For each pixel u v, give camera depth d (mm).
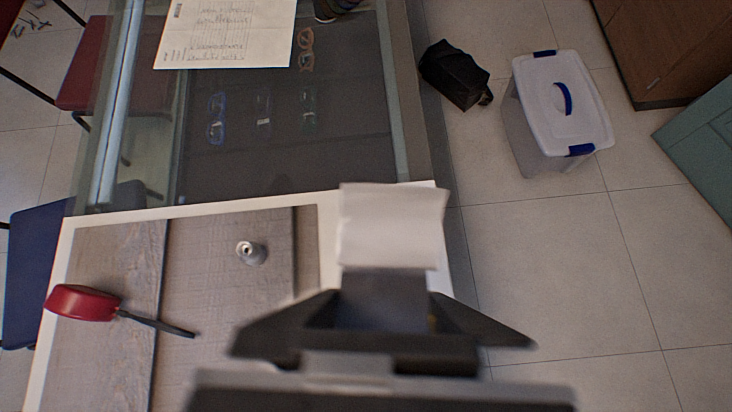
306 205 515
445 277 474
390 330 179
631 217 1403
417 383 92
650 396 1195
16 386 1297
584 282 1328
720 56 1253
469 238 1404
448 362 94
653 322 1271
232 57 616
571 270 1345
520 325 1288
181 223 514
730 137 1238
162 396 439
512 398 89
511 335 105
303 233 501
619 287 1317
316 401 88
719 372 1209
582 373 1227
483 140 1547
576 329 1275
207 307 472
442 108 1611
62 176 1582
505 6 1795
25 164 1612
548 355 1251
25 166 1609
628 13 1460
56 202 1052
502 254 1377
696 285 1307
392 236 168
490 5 1802
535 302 1312
